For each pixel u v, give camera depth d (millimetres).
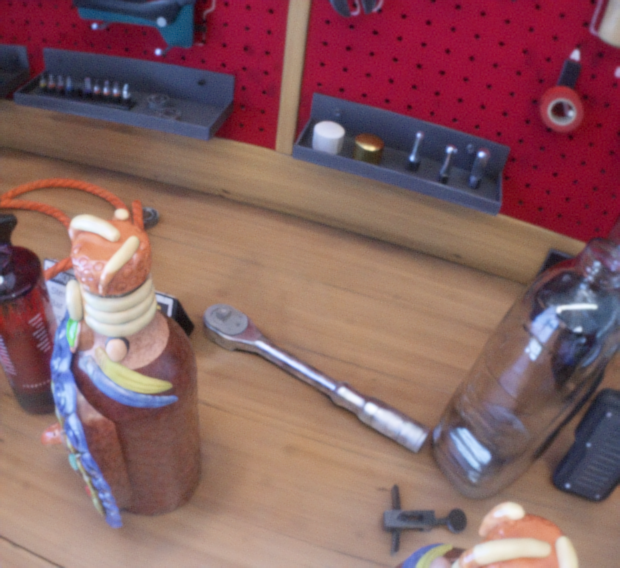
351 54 586
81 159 812
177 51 647
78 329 352
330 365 615
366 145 603
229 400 579
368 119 632
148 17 596
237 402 578
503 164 611
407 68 576
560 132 561
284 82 632
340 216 742
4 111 788
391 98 608
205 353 614
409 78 584
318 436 559
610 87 502
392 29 550
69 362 368
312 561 477
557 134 564
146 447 401
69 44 679
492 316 677
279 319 651
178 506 496
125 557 467
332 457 545
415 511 493
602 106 521
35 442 530
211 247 718
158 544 478
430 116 607
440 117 603
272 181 737
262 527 496
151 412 374
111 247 315
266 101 661
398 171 620
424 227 710
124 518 490
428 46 550
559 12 471
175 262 698
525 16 489
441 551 302
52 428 443
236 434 555
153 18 595
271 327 643
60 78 666
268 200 761
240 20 595
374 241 747
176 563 468
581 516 510
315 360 618
